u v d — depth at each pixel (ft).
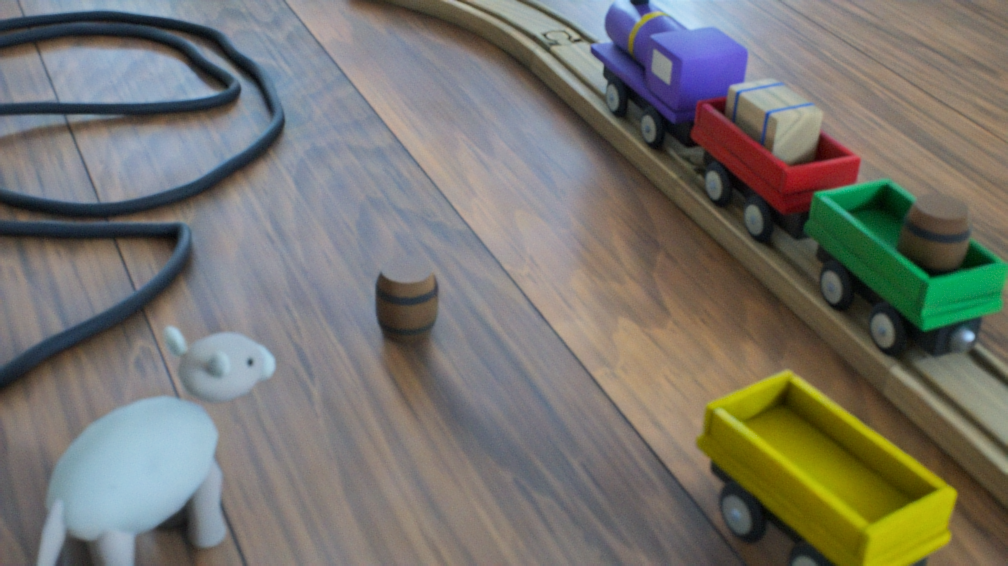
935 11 2.605
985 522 1.396
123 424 1.212
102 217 1.823
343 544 1.326
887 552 1.213
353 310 1.666
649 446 1.473
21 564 1.285
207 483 1.275
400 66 2.280
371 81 2.224
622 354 1.614
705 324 1.675
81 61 2.237
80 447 1.198
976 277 1.499
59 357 1.559
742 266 1.794
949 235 1.494
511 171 1.986
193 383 1.259
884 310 1.564
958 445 1.464
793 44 2.437
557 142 2.071
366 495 1.387
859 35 2.487
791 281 1.697
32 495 1.365
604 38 2.421
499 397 1.533
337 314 1.657
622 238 1.840
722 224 1.819
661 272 1.772
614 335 1.646
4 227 1.762
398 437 1.466
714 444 1.330
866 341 1.590
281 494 1.382
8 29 2.323
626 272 1.768
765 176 1.721
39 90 2.139
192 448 1.237
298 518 1.354
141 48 2.292
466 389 1.543
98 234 1.769
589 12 2.522
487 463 1.437
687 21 2.507
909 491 1.268
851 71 2.348
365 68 2.266
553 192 1.939
